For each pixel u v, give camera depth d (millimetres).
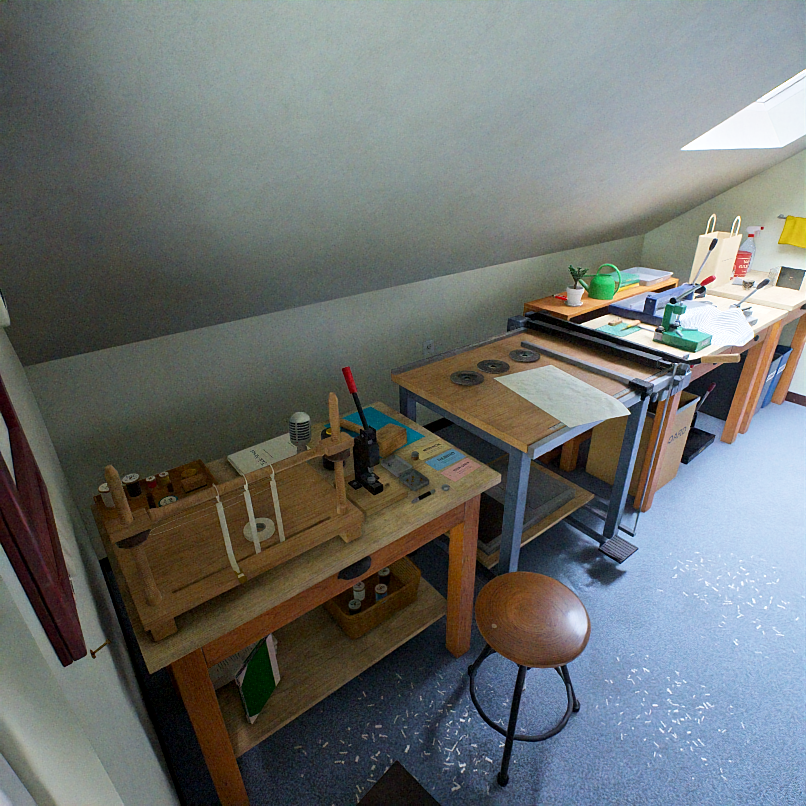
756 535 2381
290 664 1615
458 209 1880
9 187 888
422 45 931
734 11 1207
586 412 1620
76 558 1035
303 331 2439
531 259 3292
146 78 771
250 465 1536
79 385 1918
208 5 690
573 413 1616
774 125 2804
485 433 1641
